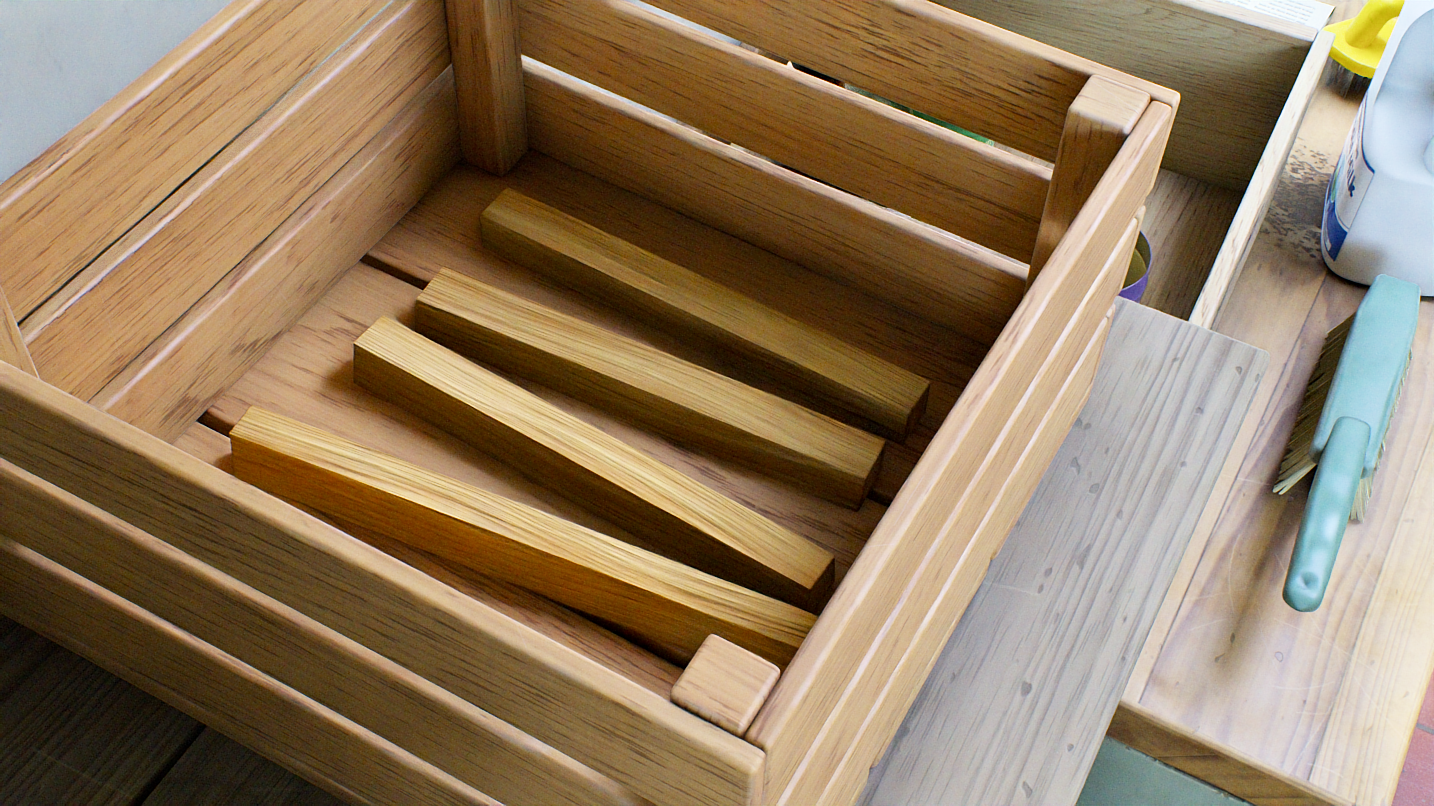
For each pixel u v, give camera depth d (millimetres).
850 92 693
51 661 648
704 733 454
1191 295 1209
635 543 674
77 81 671
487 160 792
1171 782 1048
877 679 556
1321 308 1220
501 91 763
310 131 690
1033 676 657
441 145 781
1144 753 1045
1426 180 1153
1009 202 682
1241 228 1054
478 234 774
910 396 701
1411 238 1188
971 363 737
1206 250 1236
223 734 631
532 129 798
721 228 777
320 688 555
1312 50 1158
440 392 693
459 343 728
